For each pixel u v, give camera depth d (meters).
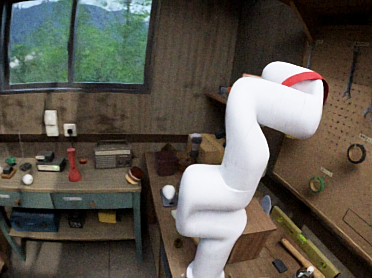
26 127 1.060
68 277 1.081
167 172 1.152
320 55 0.615
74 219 1.155
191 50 1.208
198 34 1.176
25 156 1.126
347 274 0.483
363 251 0.424
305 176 0.715
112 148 1.160
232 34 1.235
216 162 1.171
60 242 1.350
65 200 0.960
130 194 1.068
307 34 0.621
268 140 0.966
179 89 1.294
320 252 0.591
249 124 0.309
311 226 0.694
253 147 0.310
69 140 1.195
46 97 1.041
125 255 1.401
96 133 1.240
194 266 0.522
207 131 1.485
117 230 1.254
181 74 1.256
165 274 0.762
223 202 0.360
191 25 1.139
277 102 0.305
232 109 0.319
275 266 0.590
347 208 0.518
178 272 0.557
